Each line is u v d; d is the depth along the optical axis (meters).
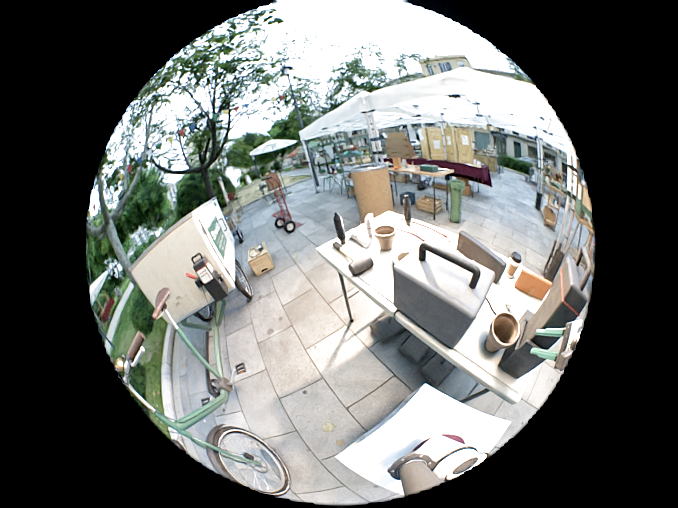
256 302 1.765
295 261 2.300
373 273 0.720
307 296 1.706
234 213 3.480
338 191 4.594
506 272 0.459
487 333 0.333
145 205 8.720
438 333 0.379
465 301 0.290
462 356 0.322
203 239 0.885
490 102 1.318
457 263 0.326
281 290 1.862
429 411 0.273
